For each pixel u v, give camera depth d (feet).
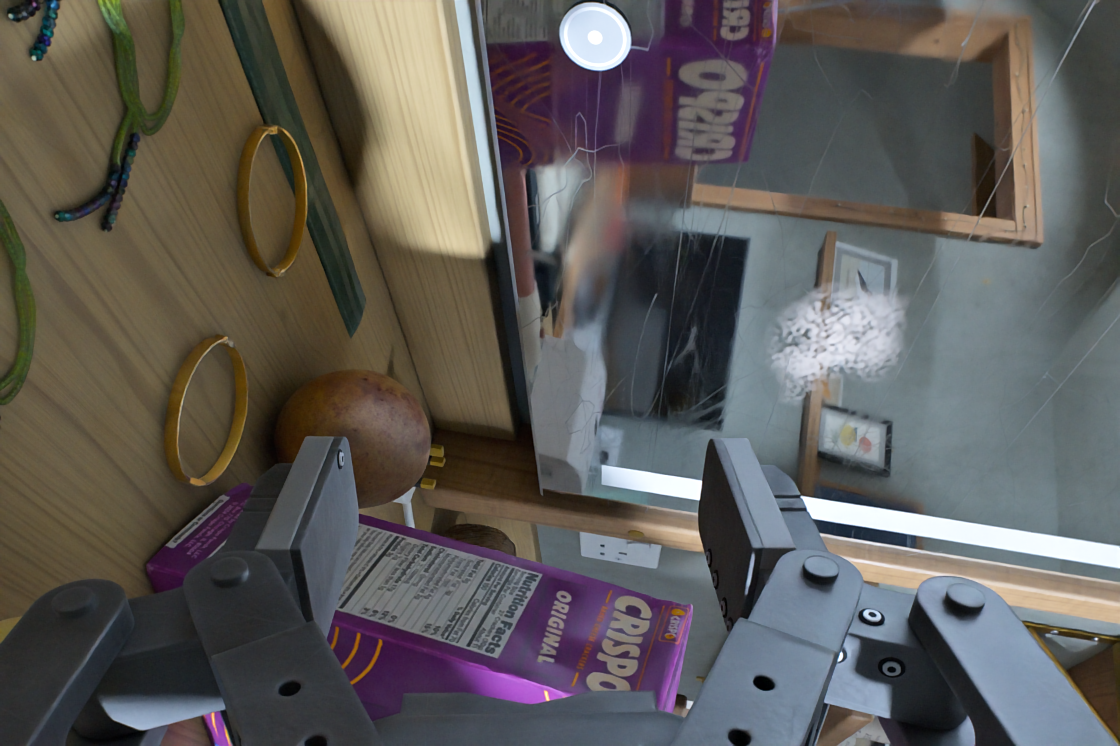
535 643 1.024
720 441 0.508
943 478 1.723
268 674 0.313
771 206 1.183
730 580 0.466
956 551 1.996
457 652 1.004
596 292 1.414
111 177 0.910
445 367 1.995
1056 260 1.171
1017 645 0.361
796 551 0.412
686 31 0.980
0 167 0.774
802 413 1.613
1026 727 0.323
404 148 1.422
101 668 0.351
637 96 1.069
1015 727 0.323
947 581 0.396
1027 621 2.819
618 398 1.688
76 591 0.367
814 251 1.242
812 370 1.490
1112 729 2.754
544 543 3.047
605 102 1.086
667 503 2.065
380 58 1.274
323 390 1.321
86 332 0.921
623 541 2.813
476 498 2.190
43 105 0.811
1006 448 1.588
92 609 0.365
